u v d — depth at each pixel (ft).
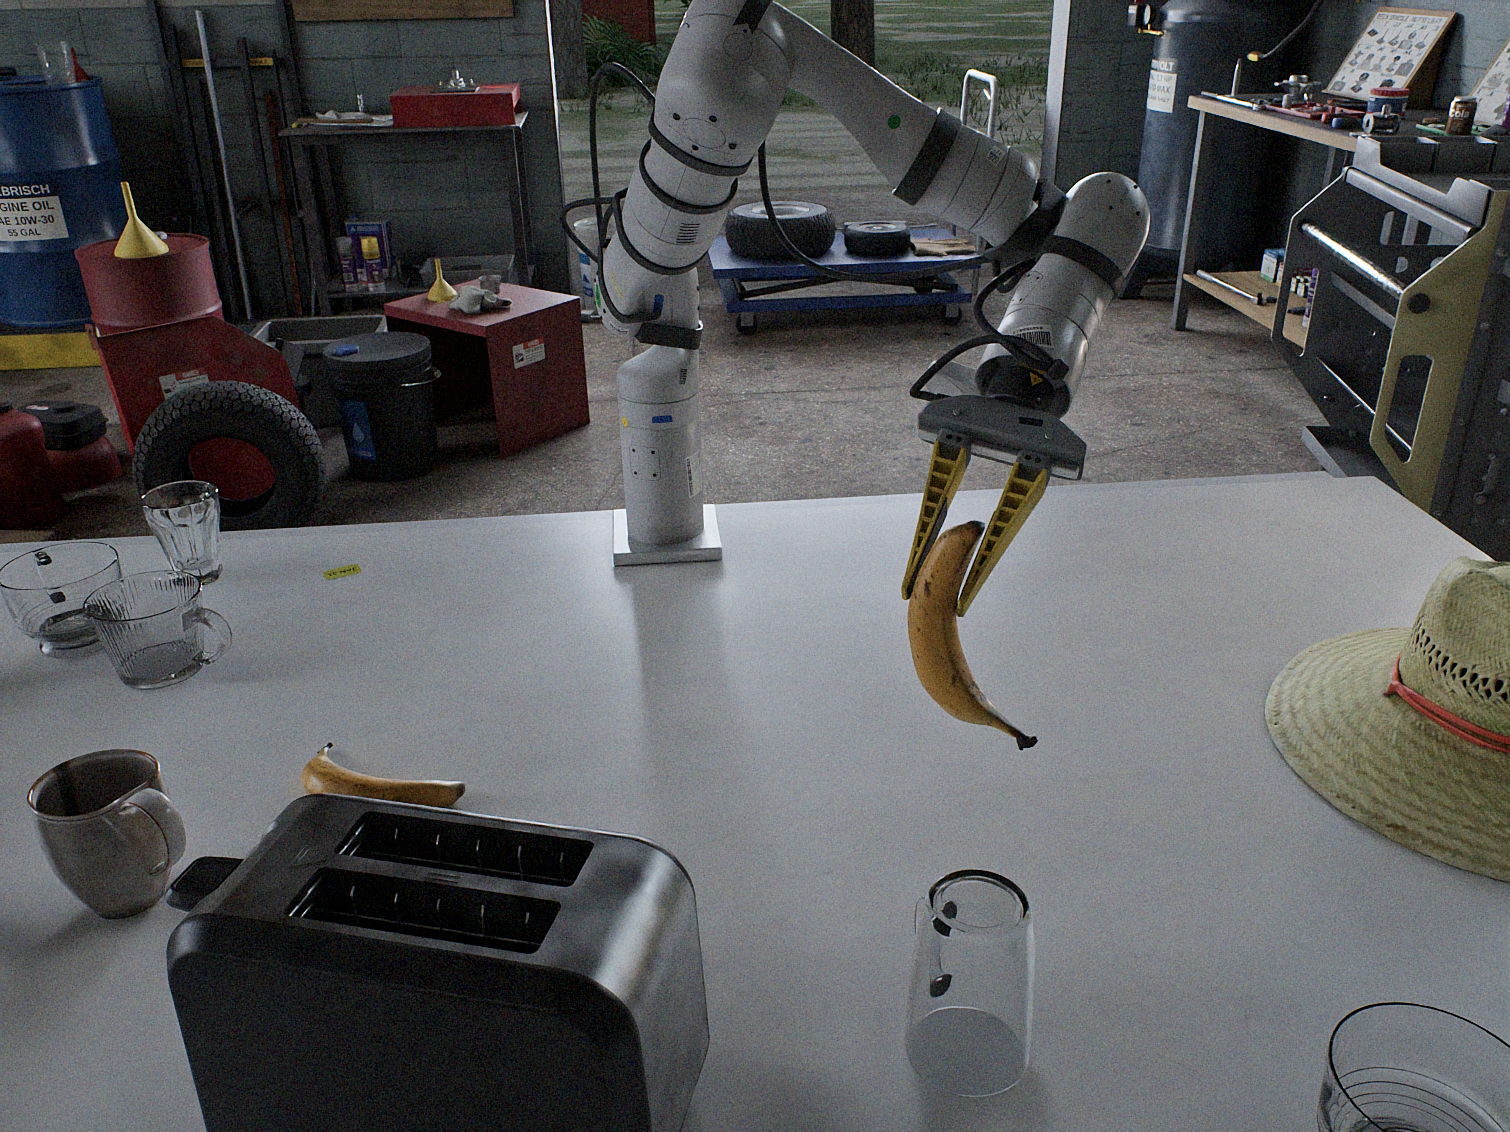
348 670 4.013
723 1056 2.595
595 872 2.240
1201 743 3.583
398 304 12.622
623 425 4.559
